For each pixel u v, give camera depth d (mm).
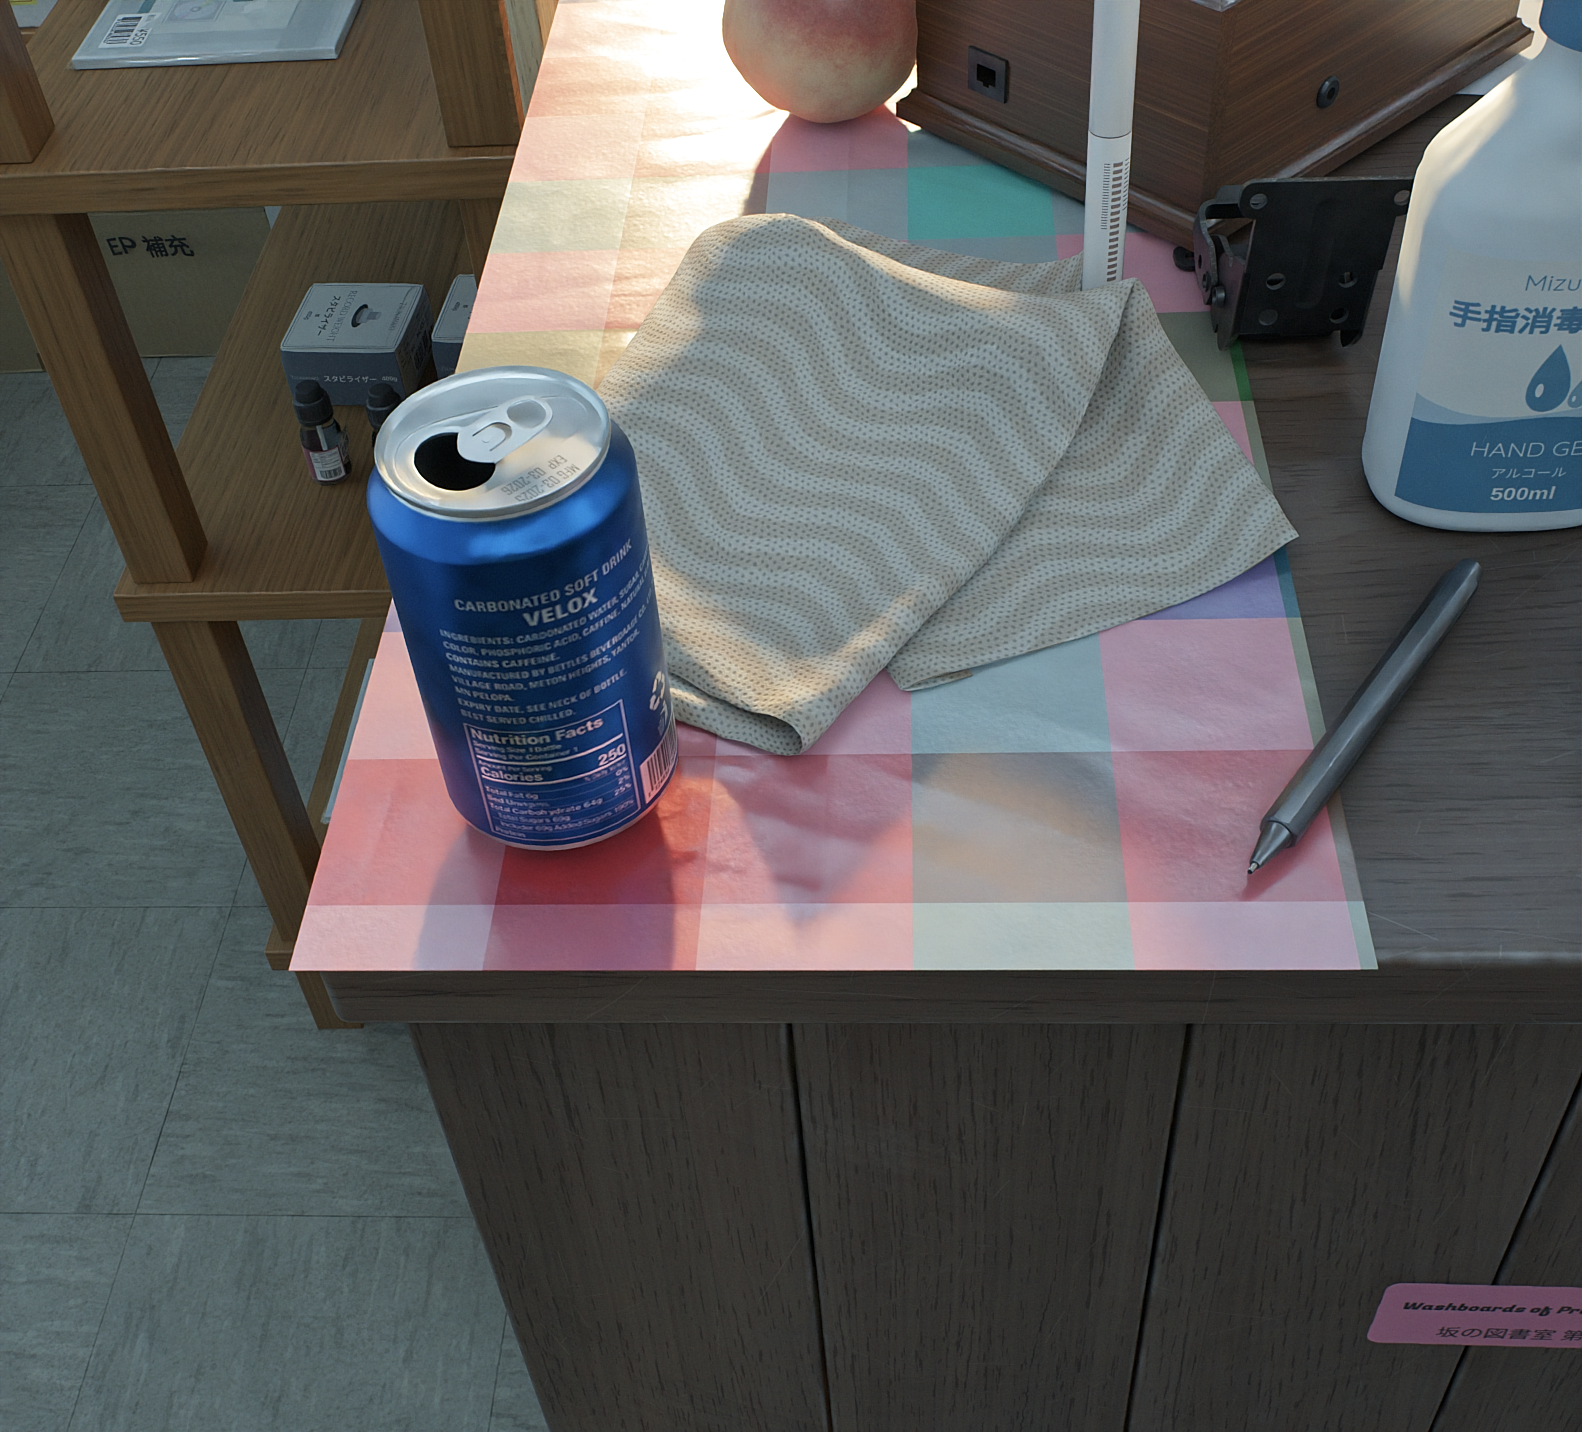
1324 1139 552
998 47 709
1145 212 689
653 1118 562
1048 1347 655
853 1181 582
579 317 684
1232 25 631
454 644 444
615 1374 687
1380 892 479
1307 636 545
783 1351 667
